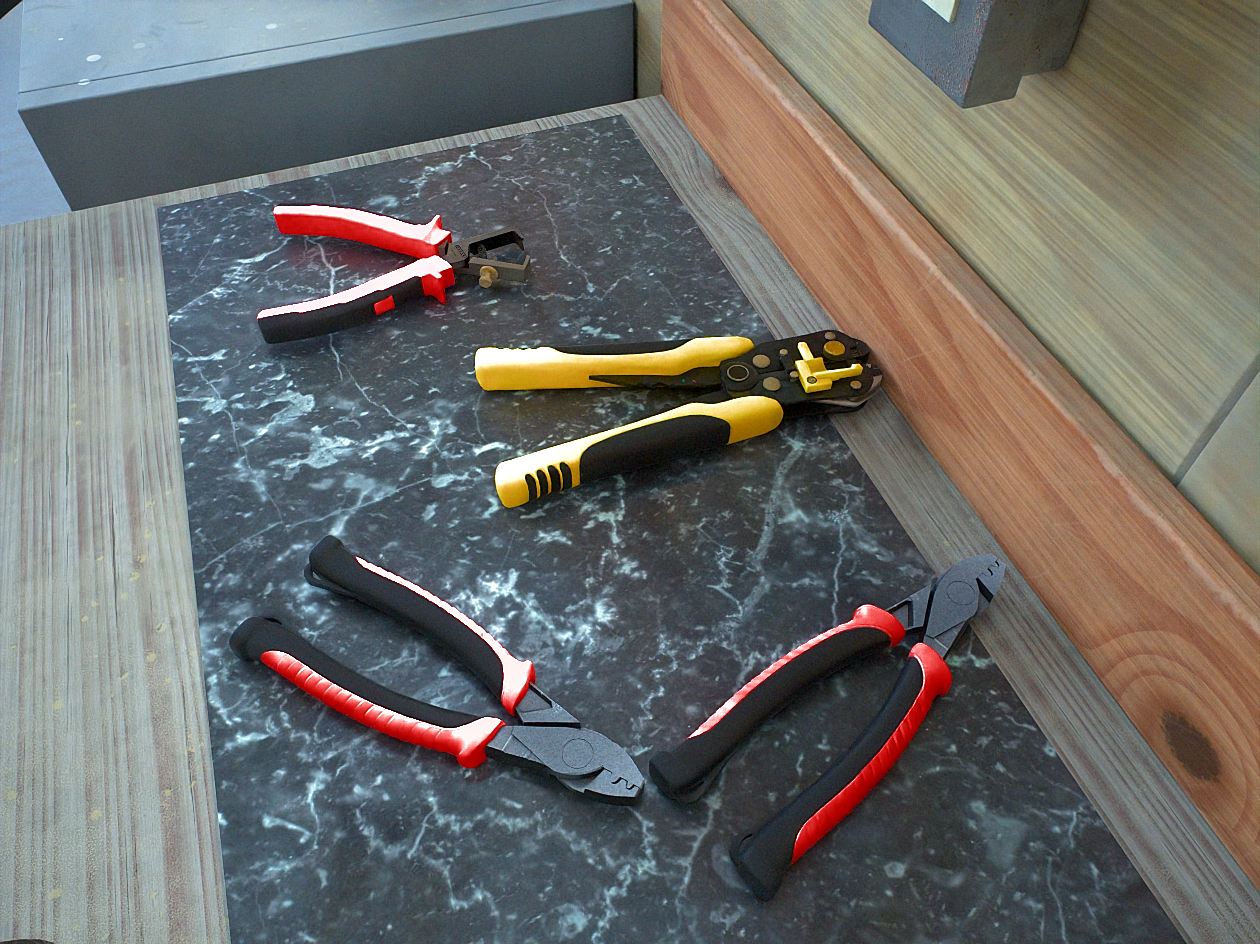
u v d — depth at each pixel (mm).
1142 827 364
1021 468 412
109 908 346
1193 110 309
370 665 404
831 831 361
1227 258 312
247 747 382
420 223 597
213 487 465
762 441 483
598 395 504
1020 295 414
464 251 557
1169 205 328
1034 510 411
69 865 355
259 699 395
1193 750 359
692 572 434
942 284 429
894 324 478
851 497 461
